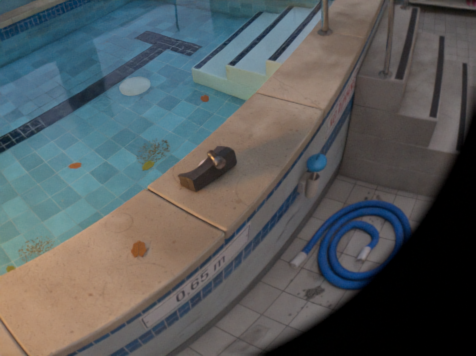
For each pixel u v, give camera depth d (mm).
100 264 670
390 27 1099
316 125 926
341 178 1418
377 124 1208
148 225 766
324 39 1358
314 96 1038
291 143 879
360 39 1240
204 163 865
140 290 569
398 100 1092
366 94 1244
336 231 1112
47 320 513
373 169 1244
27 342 447
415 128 1013
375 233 928
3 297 586
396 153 1115
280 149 875
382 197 1129
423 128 972
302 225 1212
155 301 598
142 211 820
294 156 844
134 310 525
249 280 969
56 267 678
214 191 816
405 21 1467
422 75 1213
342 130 1296
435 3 2343
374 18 1372
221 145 987
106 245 728
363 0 1558
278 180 802
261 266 1005
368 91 1232
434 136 972
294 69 1237
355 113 1313
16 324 501
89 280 625
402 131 1081
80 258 699
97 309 535
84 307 545
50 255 721
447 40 1927
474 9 1874
